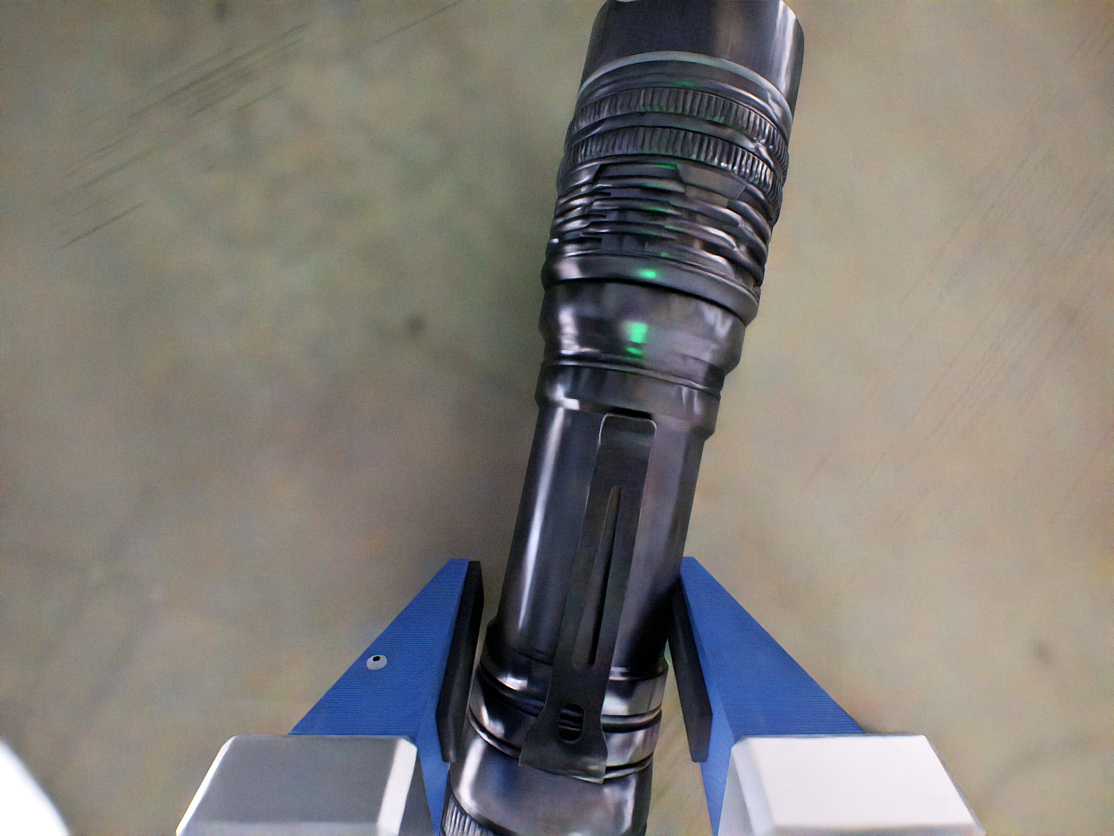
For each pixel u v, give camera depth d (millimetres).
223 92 132
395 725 70
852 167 126
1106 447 119
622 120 92
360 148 130
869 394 122
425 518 122
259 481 123
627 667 90
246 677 120
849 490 120
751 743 63
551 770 84
